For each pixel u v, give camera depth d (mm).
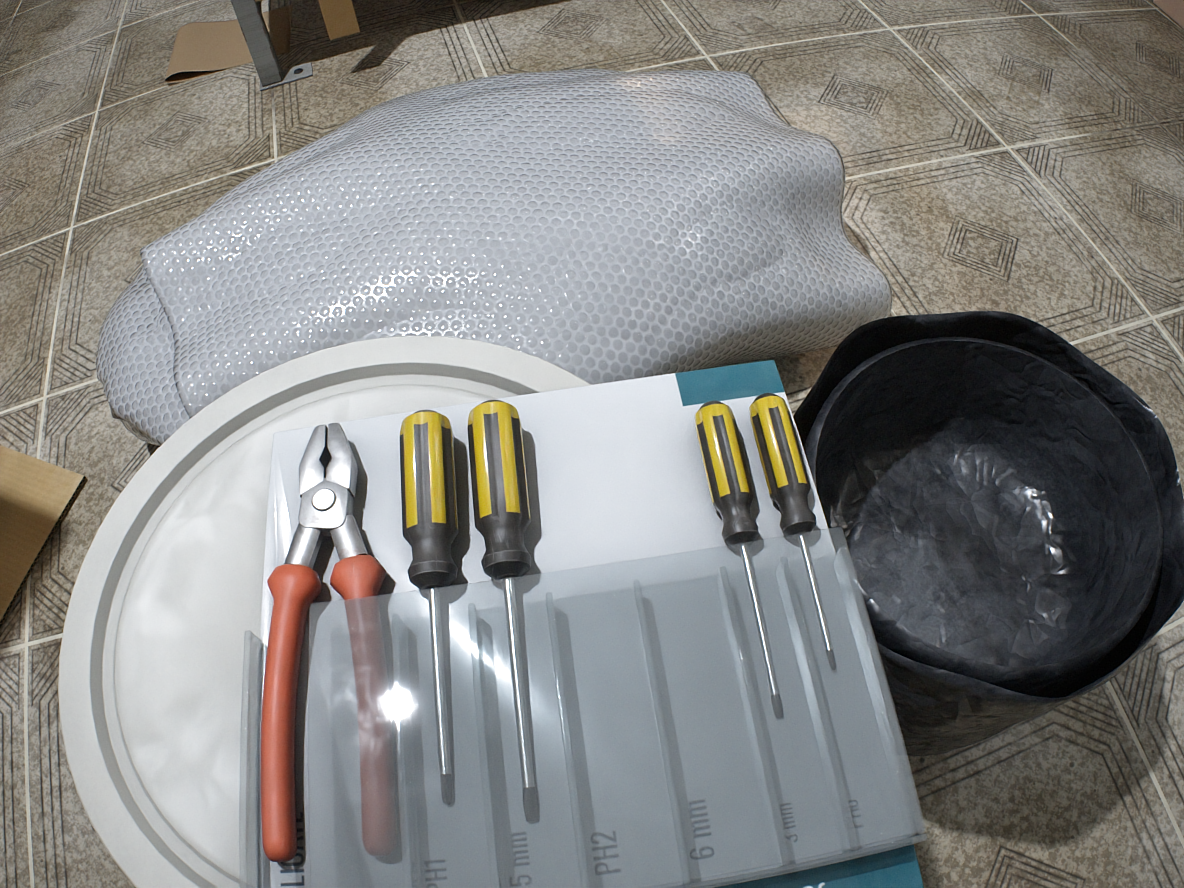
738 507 355
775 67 1175
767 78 1159
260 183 772
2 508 831
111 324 770
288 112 1202
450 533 358
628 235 710
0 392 939
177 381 673
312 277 699
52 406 918
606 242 706
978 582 567
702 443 375
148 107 1264
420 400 426
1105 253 935
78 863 628
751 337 756
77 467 865
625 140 785
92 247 1073
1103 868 568
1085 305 890
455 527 359
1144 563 460
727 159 772
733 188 761
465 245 693
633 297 696
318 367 435
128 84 1320
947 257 942
